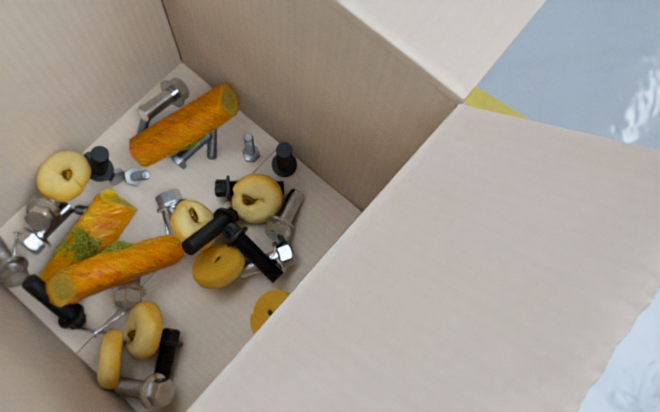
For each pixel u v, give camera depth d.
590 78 0.710
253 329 0.580
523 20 0.341
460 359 0.253
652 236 0.247
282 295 0.580
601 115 0.697
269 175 0.642
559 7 0.734
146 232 0.616
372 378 0.265
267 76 0.531
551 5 0.734
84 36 0.515
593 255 0.254
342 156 0.554
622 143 0.283
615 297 0.240
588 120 0.694
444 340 0.261
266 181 0.599
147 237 0.615
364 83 0.416
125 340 0.582
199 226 0.586
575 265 0.255
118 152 0.638
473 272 0.275
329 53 0.418
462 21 0.347
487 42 0.345
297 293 0.314
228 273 0.570
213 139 0.637
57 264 0.569
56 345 0.550
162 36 0.608
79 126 0.599
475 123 0.336
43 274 0.571
